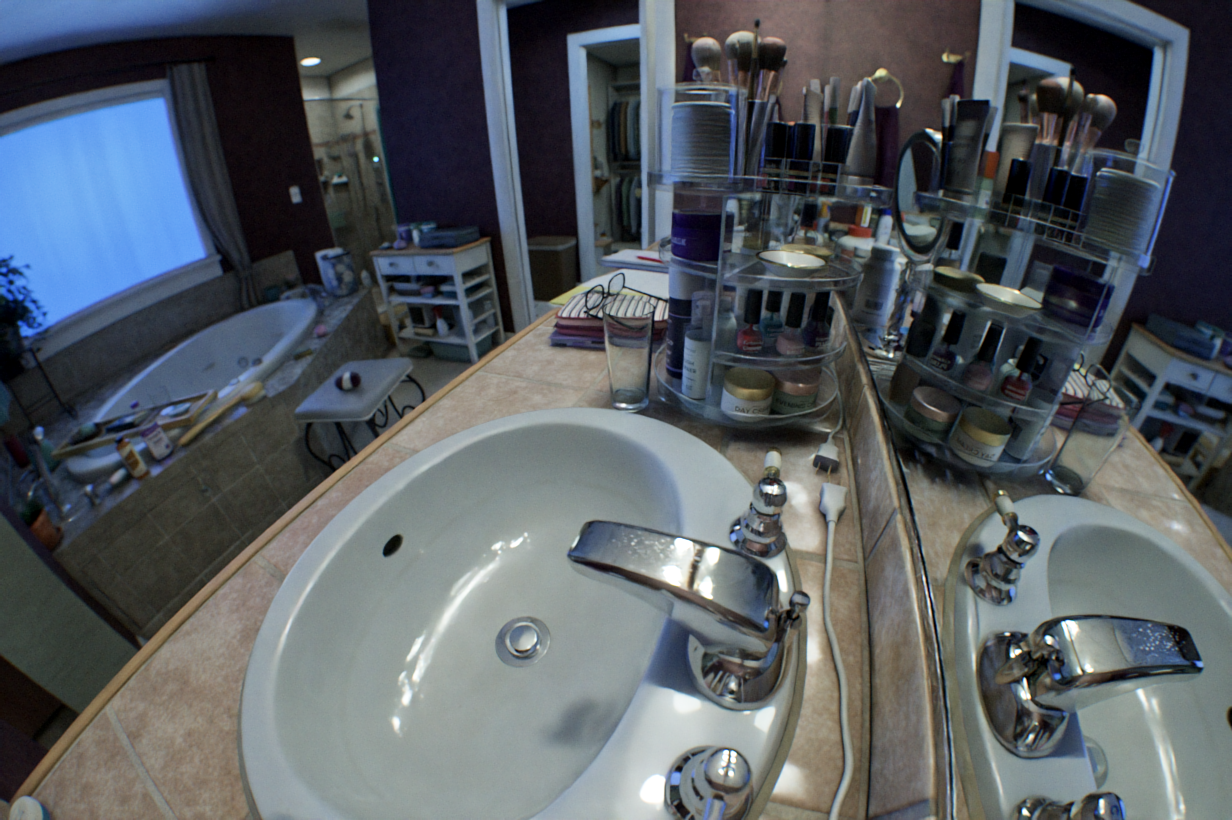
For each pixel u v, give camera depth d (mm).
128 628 812
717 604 217
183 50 1424
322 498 415
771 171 340
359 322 2245
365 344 2305
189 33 1386
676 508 401
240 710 215
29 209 960
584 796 188
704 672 237
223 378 2083
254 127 2088
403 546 418
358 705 302
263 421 1282
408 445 496
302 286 2141
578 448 516
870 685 243
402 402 2171
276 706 217
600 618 430
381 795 232
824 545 351
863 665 256
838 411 533
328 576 325
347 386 1265
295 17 1780
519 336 771
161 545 943
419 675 365
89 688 584
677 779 188
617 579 236
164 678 220
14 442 863
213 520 1124
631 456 482
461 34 1708
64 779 118
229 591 303
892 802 154
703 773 154
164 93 1442
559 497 537
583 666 385
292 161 2451
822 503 378
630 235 5736
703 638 232
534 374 643
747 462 453
